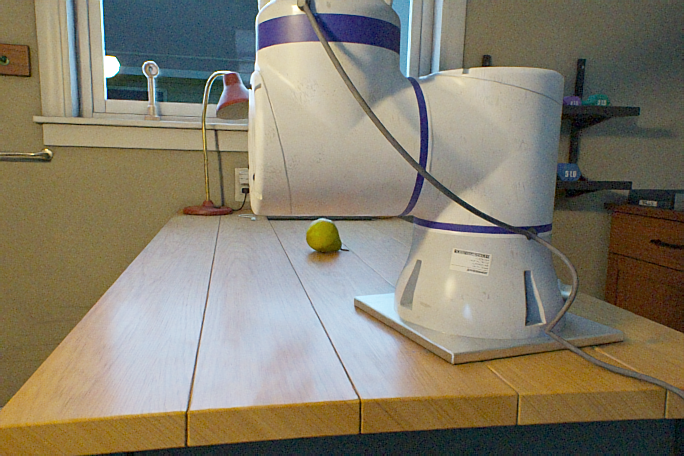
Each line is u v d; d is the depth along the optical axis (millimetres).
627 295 2082
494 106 590
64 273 1869
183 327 652
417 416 483
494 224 569
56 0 1749
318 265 1015
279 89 560
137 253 1900
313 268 988
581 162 2138
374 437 521
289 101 554
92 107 1890
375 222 1660
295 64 556
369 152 565
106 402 461
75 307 1889
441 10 1968
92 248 1873
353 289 844
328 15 545
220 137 1882
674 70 2151
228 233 1377
